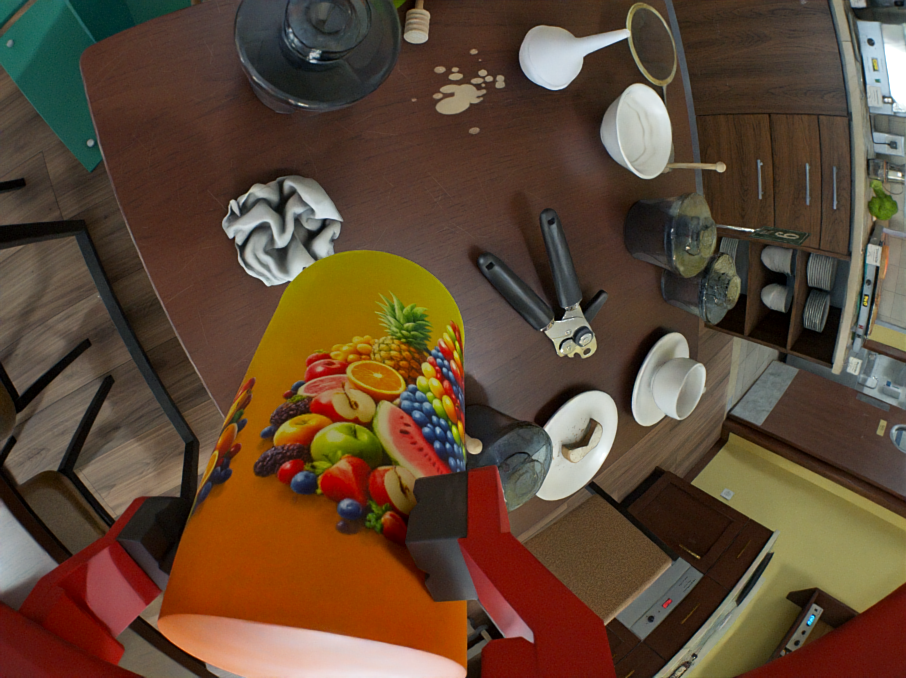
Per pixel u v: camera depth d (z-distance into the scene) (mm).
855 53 730
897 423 1946
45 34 471
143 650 313
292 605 50
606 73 400
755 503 2272
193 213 257
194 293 274
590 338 467
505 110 355
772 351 3114
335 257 146
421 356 112
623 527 809
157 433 927
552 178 405
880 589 1277
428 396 102
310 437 77
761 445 2534
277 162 277
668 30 397
